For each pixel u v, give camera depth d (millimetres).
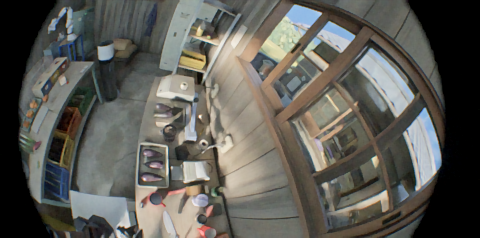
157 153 703
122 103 1459
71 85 442
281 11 533
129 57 1881
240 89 762
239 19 893
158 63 2415
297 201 331
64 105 364
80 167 628
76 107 660
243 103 719
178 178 689
